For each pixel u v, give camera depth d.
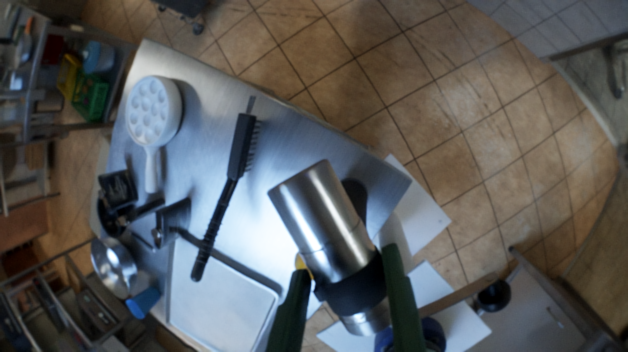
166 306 0.592
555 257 1.113
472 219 1.213
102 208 0.535
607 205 0.930
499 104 1.056
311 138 0.424
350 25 1.142
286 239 0.474
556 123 0.976
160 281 0.595
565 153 0.990
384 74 1.166
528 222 1.131
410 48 1.107
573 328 0.485
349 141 0.413
